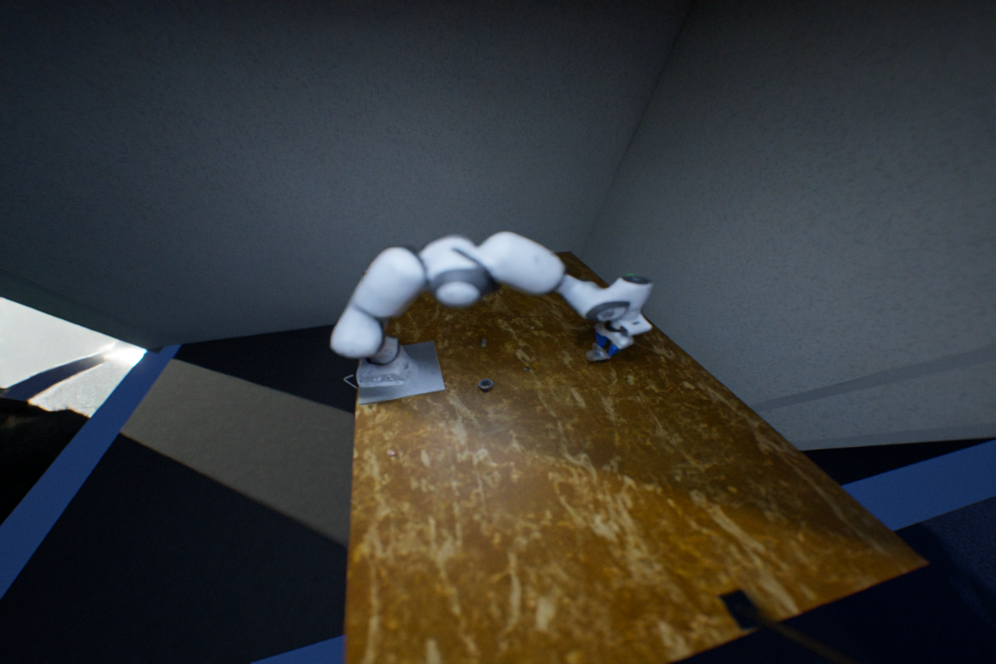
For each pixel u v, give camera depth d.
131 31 0.771
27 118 0.878
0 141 0.911
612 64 1.063
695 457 0.721
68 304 1.523
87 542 1.177
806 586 0.538
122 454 1.453
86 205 1.124
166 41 0.799
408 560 0.565
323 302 1.949
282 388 1.764
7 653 0.950
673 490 0.663
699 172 1.082
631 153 1.365
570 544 0.585
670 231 1.275
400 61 0.935
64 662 0.936
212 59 0.847
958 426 0.662
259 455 1.451
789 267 0.895
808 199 0.810
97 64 0.810
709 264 1.143
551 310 1.177
